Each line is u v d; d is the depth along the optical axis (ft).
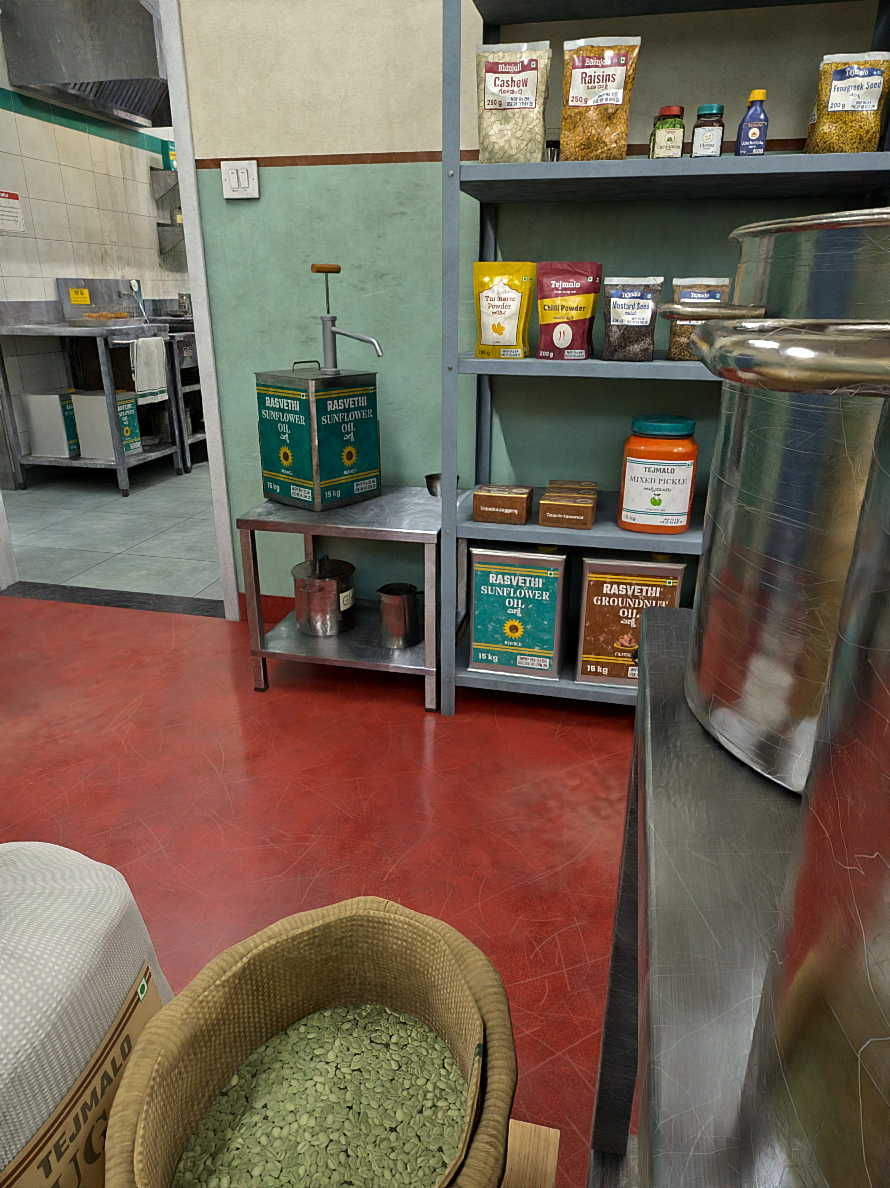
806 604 1.214
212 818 5.370
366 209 6.792
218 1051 2.260
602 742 6.295
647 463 5.684
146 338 13.408
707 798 1.301
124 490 13.593
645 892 1.113
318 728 6.477
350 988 2.586
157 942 4.348
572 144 5.105
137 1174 1.730
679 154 4.984
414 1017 2.557
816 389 0.358
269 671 7.441
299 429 6.463
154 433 15.691
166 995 2.483
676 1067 0.850
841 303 1.078
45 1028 1.898
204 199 7.075
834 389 0.353
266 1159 2.110
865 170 4.668
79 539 11.335
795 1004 0.604
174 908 4.588
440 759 6.057
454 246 5.330
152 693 7.026
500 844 5.130
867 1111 0.497
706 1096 0.819
